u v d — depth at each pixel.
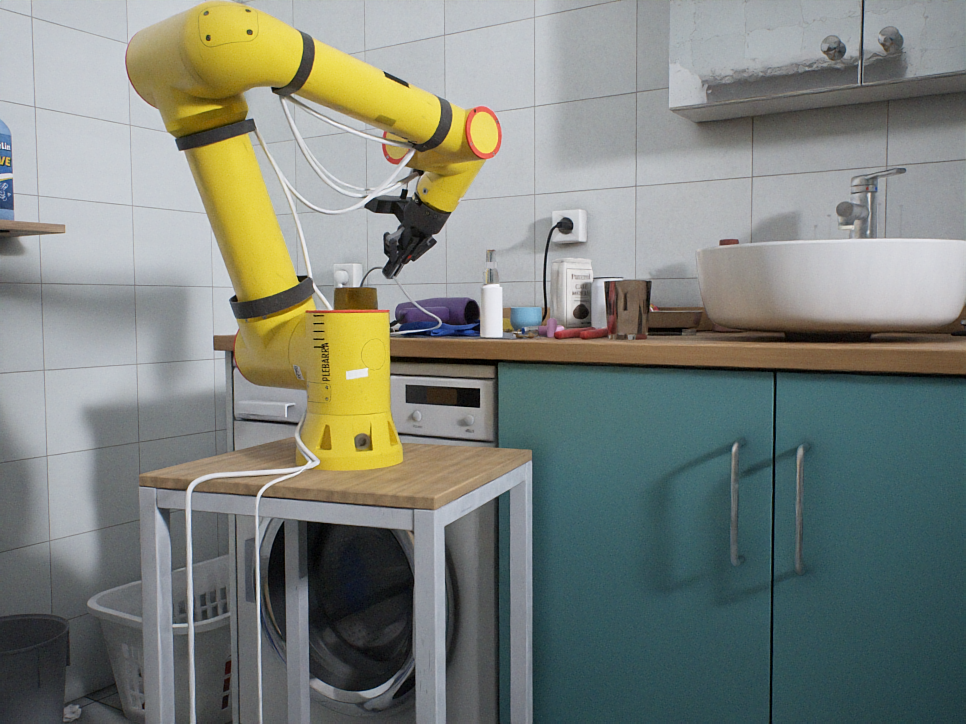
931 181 1.665
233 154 1.239
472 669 1.504
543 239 2.101
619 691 1.349
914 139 1.676
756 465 1.222
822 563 1.182
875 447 1.140
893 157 1.697
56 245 2.134
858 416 1.149
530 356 1.389
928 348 1.106
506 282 2.161
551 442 1.388
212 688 2.021
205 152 1.229
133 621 1.978
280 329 1.300
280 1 2.501
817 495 1.181
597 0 1.998
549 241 1.962
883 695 1.151
